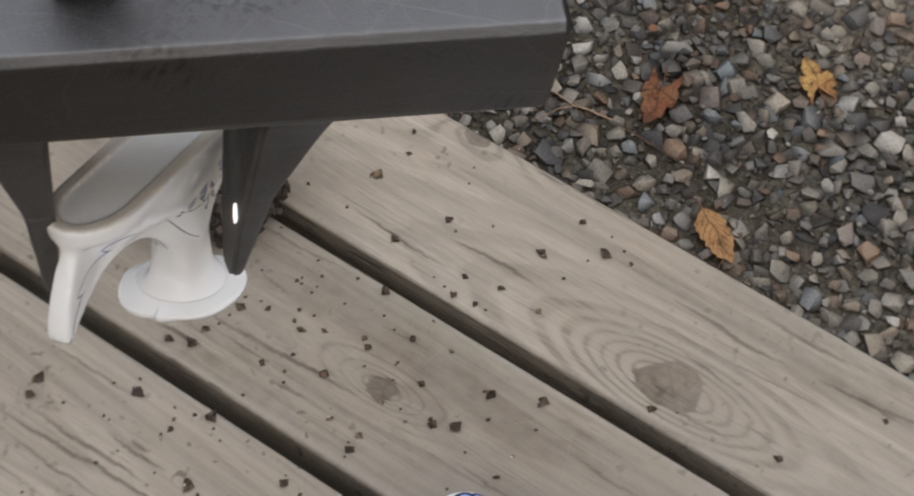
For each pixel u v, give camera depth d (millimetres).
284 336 798
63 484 761
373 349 795
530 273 815
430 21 385
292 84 389
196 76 382
